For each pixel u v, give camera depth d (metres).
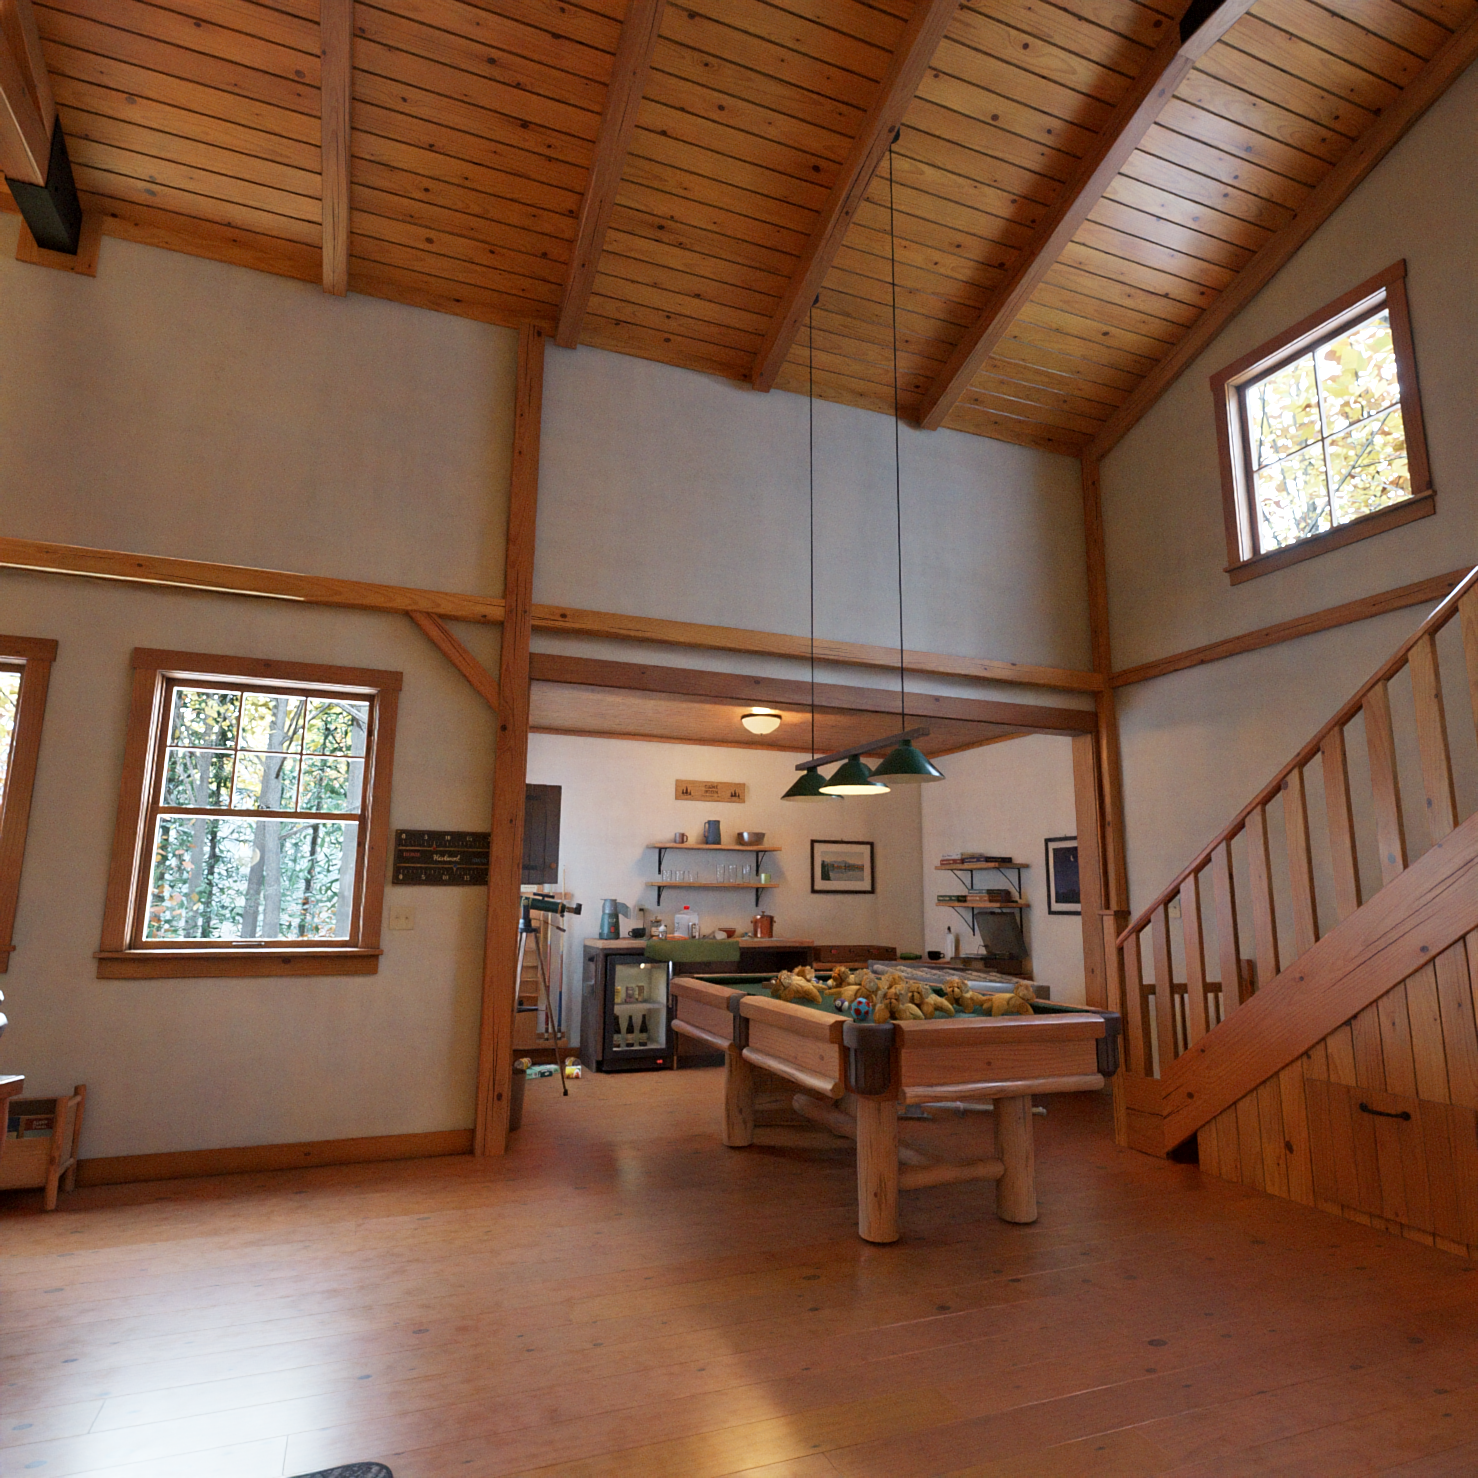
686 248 5.049
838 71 4.353
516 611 4.916
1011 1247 3.326
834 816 8.156
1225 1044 4.224
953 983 3.919
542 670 4.990
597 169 4.454
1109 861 6.182
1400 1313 2.817
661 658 5.279
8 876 3.981
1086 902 6.282
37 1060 3.932
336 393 4.842
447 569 4.910
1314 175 5.090
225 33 3.947
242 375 4.683
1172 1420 2.220
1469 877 3.342
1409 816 4.505
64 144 4.207
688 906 7.293
